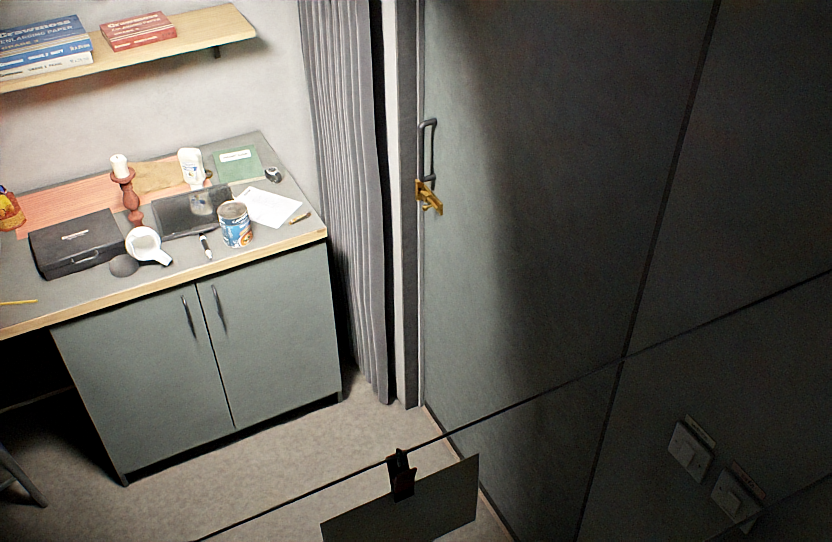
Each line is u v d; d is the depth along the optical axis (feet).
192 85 8.517
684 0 3.766
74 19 7.369
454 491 2.678
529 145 5.489
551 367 6.276
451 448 9.300
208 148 8.940
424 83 6.738
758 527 4.156
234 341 8.261
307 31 7.709
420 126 6.712
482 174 6.290
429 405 9.585
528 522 7.829
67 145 8.292
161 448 8.771
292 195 8.216
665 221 4.042
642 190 4.514
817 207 3.158
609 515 5.663
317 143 8.633
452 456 9.215
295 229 7.782
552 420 6.573
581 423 6.117
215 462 9.222
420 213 7.673
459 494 2.705
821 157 3.066
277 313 8.295
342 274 9.331
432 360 8.927
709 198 3.698
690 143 3.696
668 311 4.262
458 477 2.638
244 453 9.309
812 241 3.234
